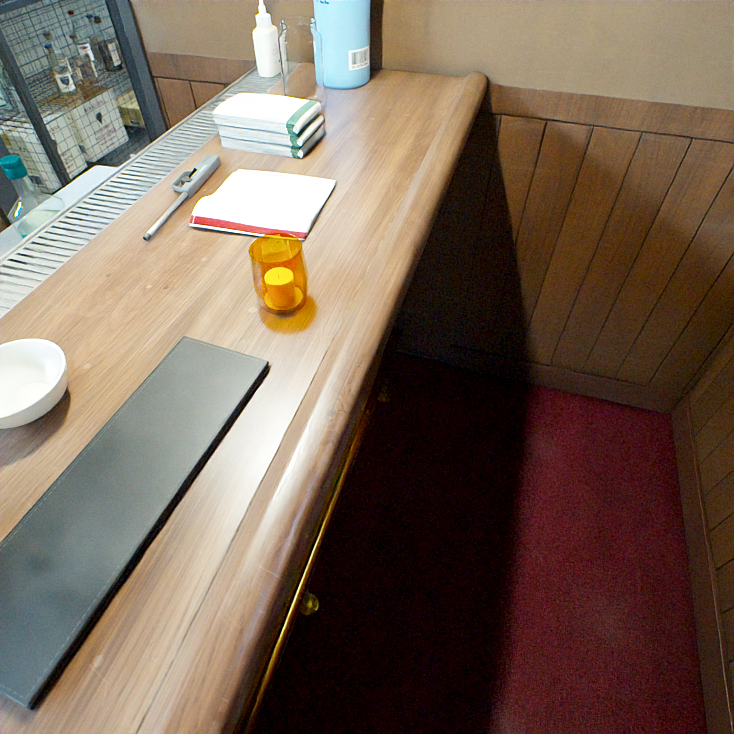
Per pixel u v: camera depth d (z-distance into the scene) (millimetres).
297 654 1335
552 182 1390
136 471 491
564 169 1354
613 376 1831
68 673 385
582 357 1811
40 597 412
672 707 1244
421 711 1246
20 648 386
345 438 546
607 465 1715
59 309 674
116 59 2774
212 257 751
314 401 547
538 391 1938
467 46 1214
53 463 512
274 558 433
